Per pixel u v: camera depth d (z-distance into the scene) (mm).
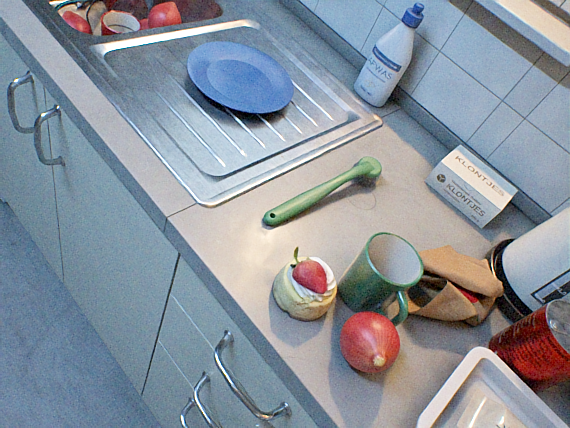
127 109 697
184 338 799
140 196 638
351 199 741
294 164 742
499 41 783
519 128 816
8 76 900
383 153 844
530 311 672
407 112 954
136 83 751
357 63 992
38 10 771
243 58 873
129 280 885
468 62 832
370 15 931
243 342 639
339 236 683
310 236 665
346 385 541
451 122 900
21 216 1351
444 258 663
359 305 592
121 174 654
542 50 744
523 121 807
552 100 762
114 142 655
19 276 1396
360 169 732
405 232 734
